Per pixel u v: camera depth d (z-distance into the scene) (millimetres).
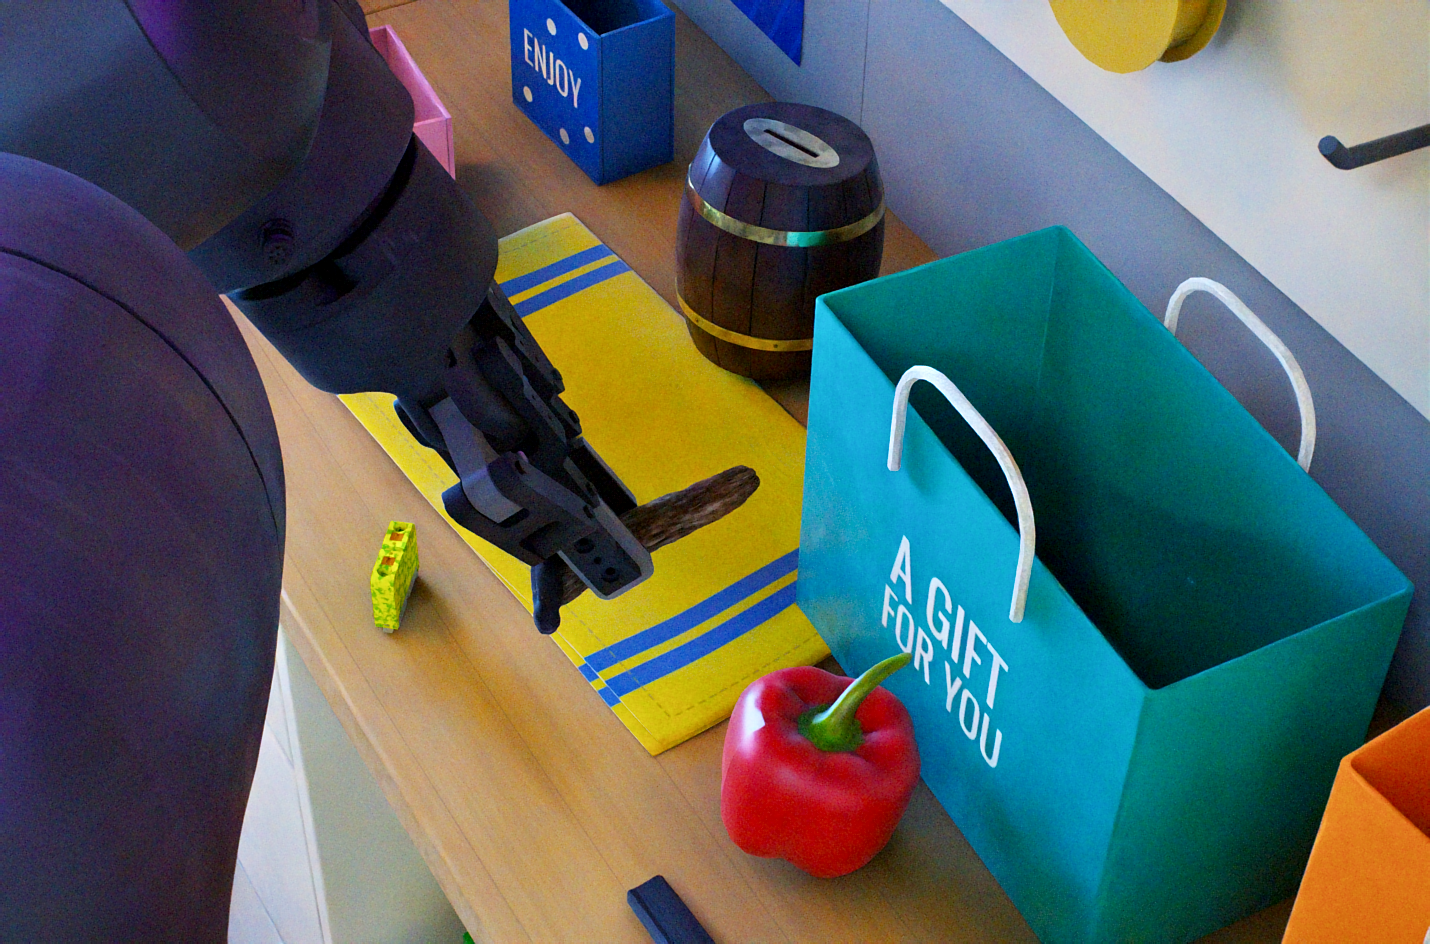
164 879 273
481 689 1047
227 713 301
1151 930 925
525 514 727
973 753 955
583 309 1238
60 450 292
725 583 1094
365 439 1166
